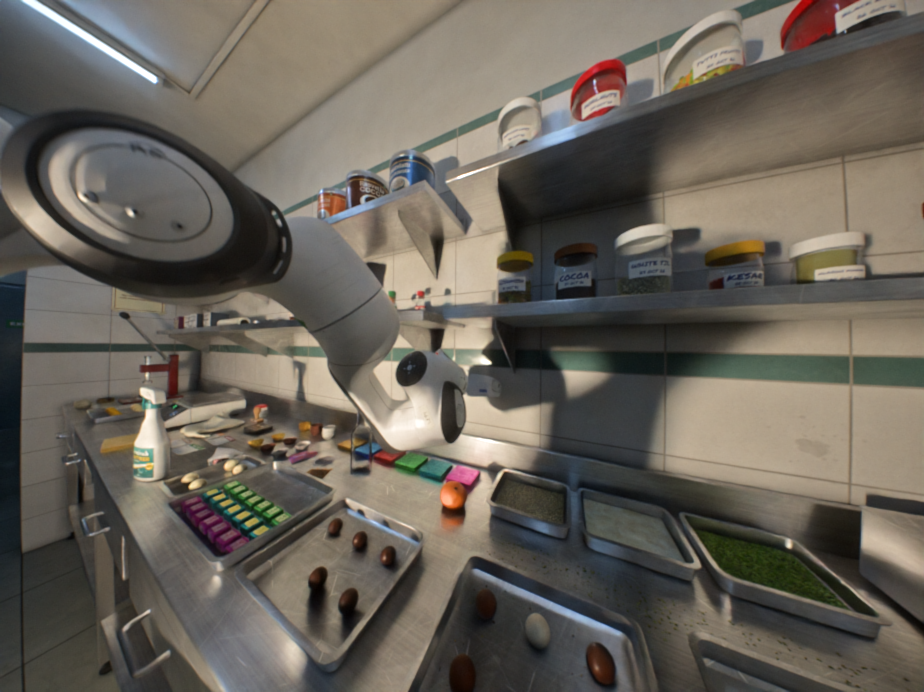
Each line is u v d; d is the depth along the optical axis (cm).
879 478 40.4
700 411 52.2
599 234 62.1
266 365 139.8
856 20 31.0
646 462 56.6
